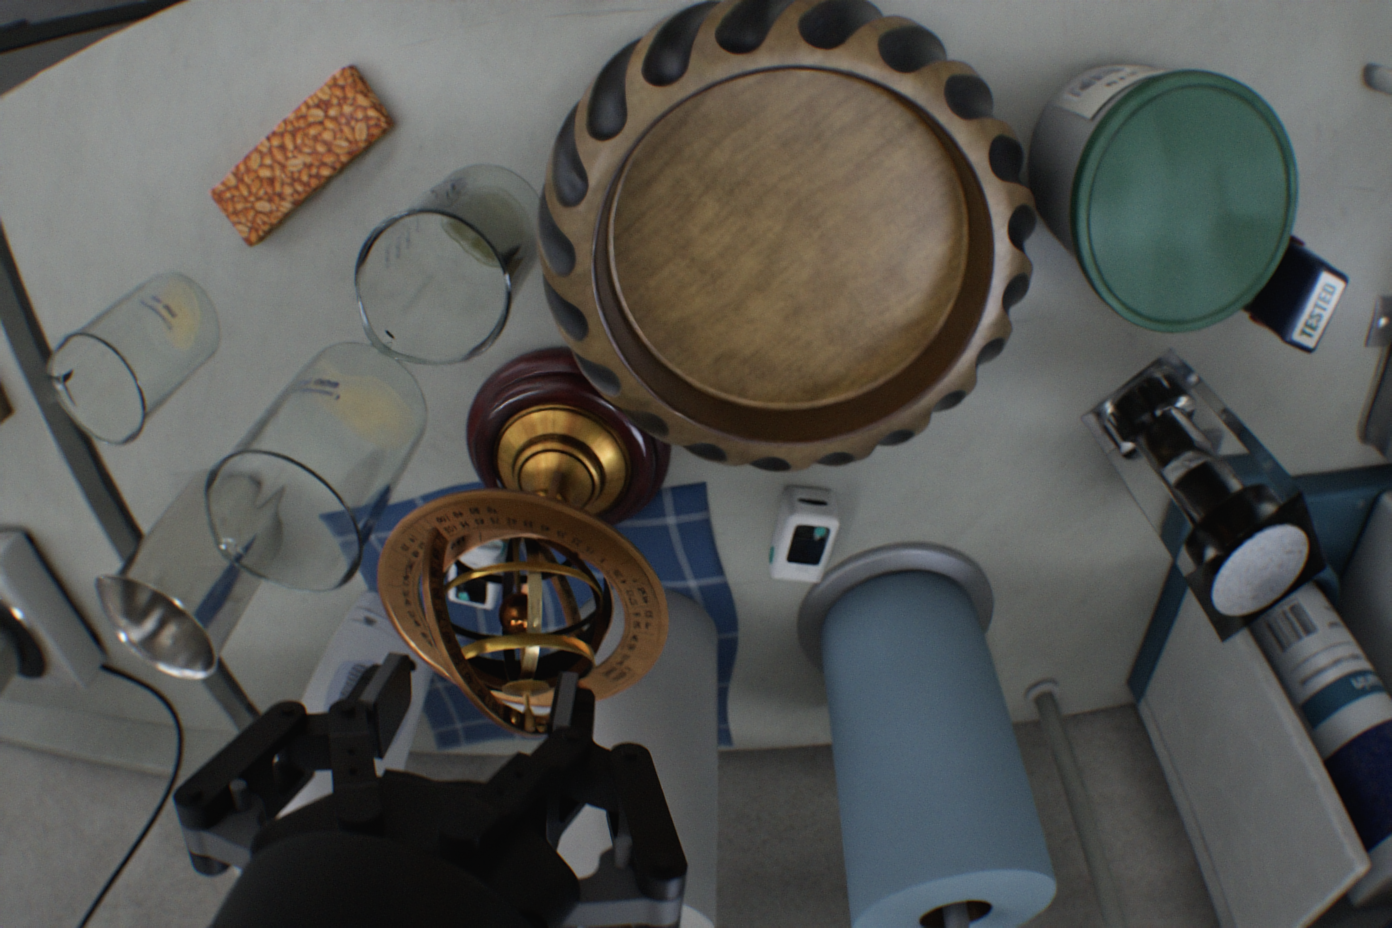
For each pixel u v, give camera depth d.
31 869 0.555
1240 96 0.262
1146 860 0.520
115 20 0.518
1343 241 0.374
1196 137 0.276
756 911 0.547
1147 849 0.528
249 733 0.189
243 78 0.342
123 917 0.528
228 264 0.405
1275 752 0.373
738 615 0.558
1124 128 0.278
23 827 0.600
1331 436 0.458
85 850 0.587
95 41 0.498
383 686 0.230
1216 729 0.449
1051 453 0.473
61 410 0.491
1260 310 0.342
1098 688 0.614
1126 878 0.511
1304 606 0.441
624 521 0.508
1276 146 0.273
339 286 0.415
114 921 0.523
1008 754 0.400
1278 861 0.353
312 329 0.431
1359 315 0.402
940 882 0.337
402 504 0.504
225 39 0.328
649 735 0.437
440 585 0.307
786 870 0.575
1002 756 0.396
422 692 0.516
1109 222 0.303
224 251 0.400
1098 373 0.439
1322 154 0.344
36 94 0.329
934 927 0.376
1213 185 0.288
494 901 0.133
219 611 0.428
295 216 0.390
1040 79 0.342
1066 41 0.329
